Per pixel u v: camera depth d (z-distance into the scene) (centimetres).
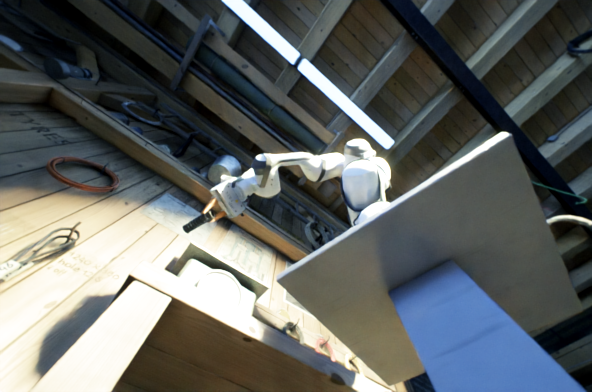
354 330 35.1
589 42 246.1
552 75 259.9
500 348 19.9
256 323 45.0
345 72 277.7
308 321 149.2
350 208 59.5
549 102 287.8
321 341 108.6
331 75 279.2
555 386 16.5
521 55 267.8
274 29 261.1
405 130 293.5
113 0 202.8
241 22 244.7
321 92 287.2
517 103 277.4
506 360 19.1
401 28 259.0
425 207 26.3
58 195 104.8
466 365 20.5
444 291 26.7
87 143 142.1
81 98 151.7
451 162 310.4
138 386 49.3
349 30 260.5
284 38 264.5
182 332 41.9
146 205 134.8
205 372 46.8
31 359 63.8
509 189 25.3
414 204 26.2
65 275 83.5
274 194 86.7
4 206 87.6
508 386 18.0
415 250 28.8
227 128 306.7
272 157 81.4
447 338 23.0
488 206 26.2
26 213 90.7
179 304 39.0
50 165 107.8
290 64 254.4
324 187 275.7
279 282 31.3
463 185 25.2
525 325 34.0
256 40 265.8
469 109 292.5
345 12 247.1
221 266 61.5
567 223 357.8
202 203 172.6
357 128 304.3
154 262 110.2
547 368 17.4
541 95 263.2
